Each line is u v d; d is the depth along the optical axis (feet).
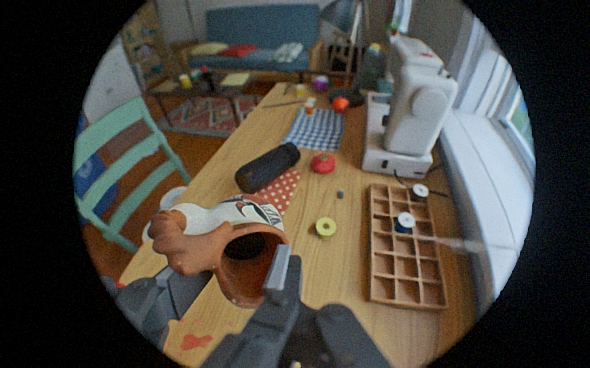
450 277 1.153
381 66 3.710
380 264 1.231
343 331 0.169
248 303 0.323
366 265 1.246
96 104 7.484
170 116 7.656
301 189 1.707
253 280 0.387
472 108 1.943
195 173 5.319
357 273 1.213
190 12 9.551
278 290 0.227
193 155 5.868
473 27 1.457
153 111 8.114
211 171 1.886
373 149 1.687
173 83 6.297
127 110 1.925
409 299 1.072
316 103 2.835
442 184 1.712
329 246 1.345
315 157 1.836
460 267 1.191
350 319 0.182
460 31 1.724
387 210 1.520
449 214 1.488
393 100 1.483
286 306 0.202
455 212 1.498
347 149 2.082
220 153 2.076
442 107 1.187
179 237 0.262
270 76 8.043
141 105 2.046
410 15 3.985
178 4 9.302
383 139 1.787
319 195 1.658
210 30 9.169
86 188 3.806
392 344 0.927
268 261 0.419
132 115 1.992
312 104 2.493
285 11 8.117
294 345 0.189
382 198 1.518
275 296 0.211
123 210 1.988
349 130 2.333
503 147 1.589
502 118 1.738
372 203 1.472
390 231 1.364
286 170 1.726
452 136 1.634
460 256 1.244
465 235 1.380
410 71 1.274
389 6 7.615
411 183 1.730
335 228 1.383
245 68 8.218
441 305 1.009
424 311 1.030
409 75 1.236
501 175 1.292
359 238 1.381
